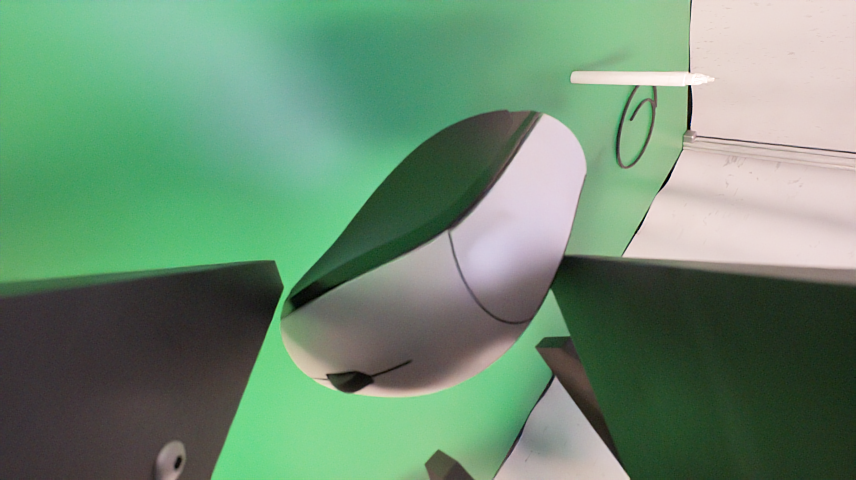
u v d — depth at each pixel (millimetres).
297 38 214
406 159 99
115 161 178
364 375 89
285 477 319
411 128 290
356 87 248
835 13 490
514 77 353
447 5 276
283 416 296
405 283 75
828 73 556
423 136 301
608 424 76
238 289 81
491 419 571
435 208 83
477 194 79
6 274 165
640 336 64
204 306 68
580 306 88
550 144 93
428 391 93
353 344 84
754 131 707
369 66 250
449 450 509
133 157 182
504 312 77
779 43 554
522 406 642
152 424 55
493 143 90
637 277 65
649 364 62
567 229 91
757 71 609
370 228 95
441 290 74
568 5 373
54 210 169
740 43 583
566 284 96
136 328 52
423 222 81
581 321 88
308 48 220
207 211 211
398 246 78
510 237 77
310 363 102
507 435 638
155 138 185
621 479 573
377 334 80
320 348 92
